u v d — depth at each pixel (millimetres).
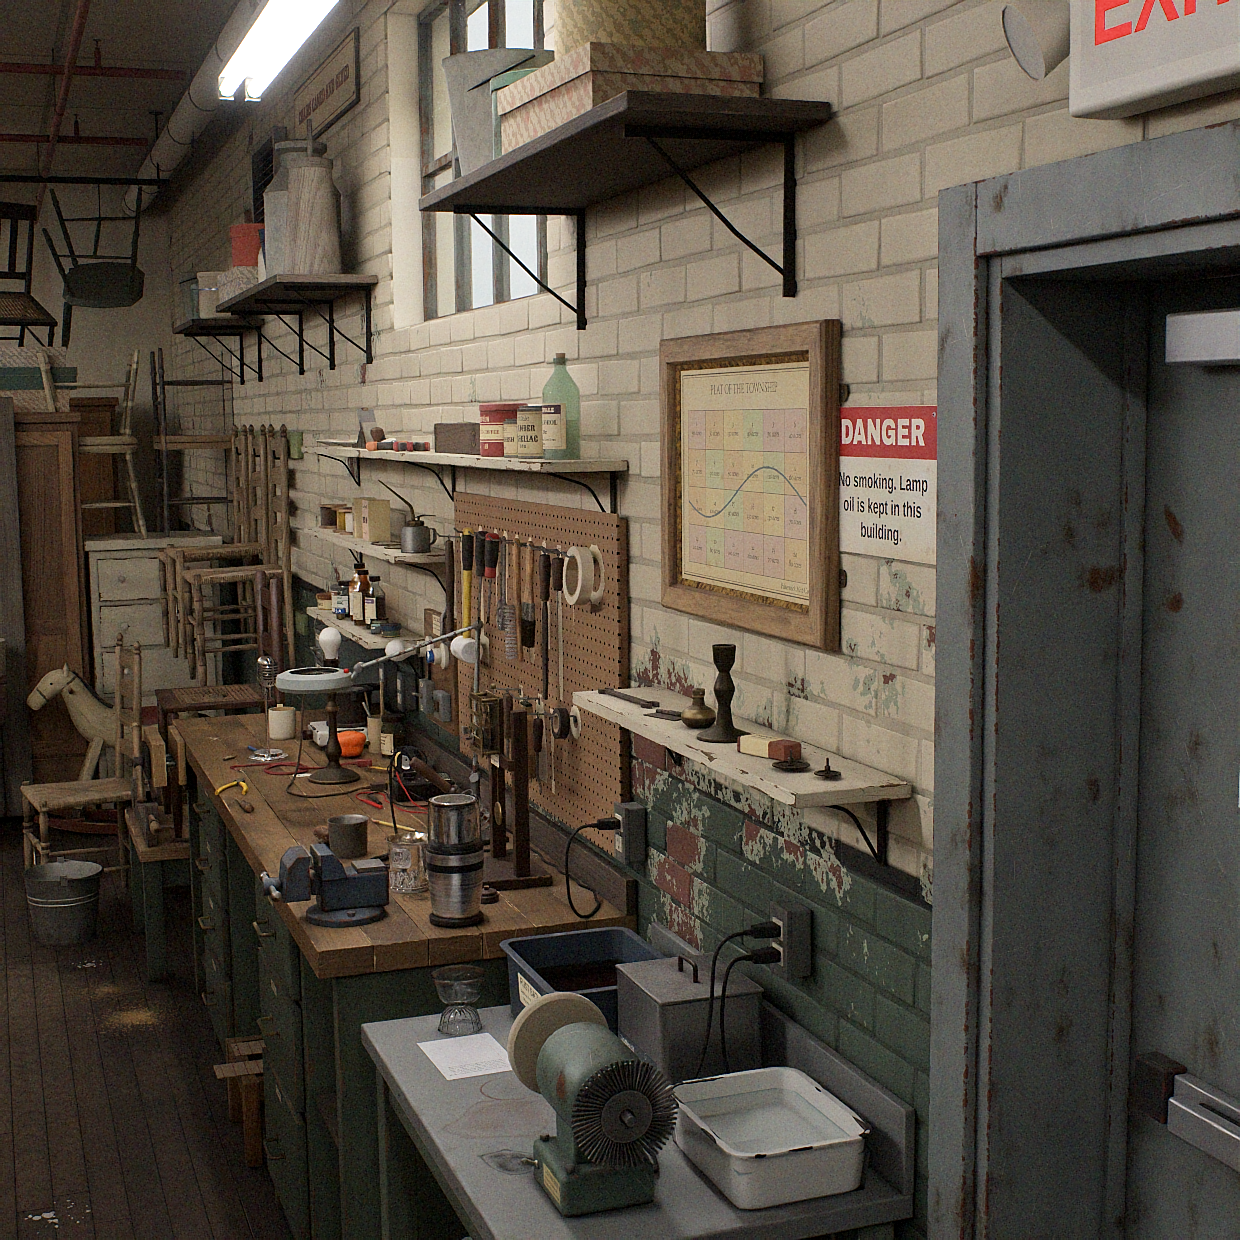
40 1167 4265
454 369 4348
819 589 2420
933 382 2165
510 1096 2659
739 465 2704
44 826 6352
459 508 4272
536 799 3781
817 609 2430
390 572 5172
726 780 2843
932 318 2156
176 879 5715
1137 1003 2156
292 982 3496
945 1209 2195
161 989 5622
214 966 4832
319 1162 3511
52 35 6853
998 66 1984
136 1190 4136
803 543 2505
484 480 4143
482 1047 2867
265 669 4761
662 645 3092
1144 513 2090
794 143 2487
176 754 5158
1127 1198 2193
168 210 10682
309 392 6322
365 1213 3178
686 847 3028
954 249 2059
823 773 2292
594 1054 2241
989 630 2065
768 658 2668
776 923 2572
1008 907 2097
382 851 3784
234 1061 4402
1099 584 2093
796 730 2585
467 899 3205
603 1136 2173
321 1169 3515
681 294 2922
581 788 3482
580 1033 2303
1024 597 2058
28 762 7950
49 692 7690
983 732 2089
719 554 2796
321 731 4938
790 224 2499
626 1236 2195
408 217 4988
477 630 4030
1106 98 1697
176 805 5781
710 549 2830
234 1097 4536
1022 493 2041
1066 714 2096
